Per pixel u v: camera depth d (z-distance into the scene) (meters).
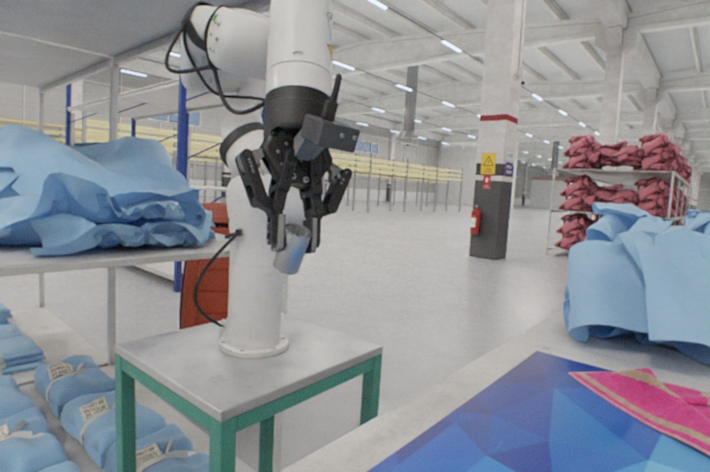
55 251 0.907
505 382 0.760
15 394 1.561
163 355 0.738
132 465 0.792
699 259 0.901
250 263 0.752
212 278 2.409
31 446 1.269
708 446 0.555
